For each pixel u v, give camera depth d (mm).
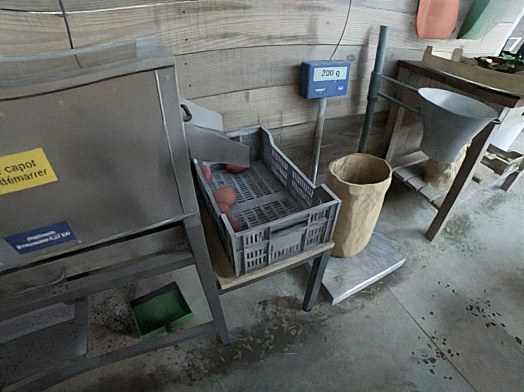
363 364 869
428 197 1314
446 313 1004
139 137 392
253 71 976
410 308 1043
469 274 1157
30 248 402
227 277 693
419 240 1360
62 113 314
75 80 293
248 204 902
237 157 643
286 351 928
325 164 1460
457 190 1118
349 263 1165
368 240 1214
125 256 526
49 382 634
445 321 975
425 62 1083
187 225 512
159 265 540
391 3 1011
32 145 316
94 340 906
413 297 1086
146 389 783
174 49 803
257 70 980
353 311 1056
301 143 1295
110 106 343
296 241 711
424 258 1260
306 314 1055
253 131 1021
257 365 883
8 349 666
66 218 406
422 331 951
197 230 521
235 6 795
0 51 593
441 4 1122
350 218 1024
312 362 890
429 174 1391
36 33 602
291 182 904
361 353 905
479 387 779
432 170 1363
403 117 1519
